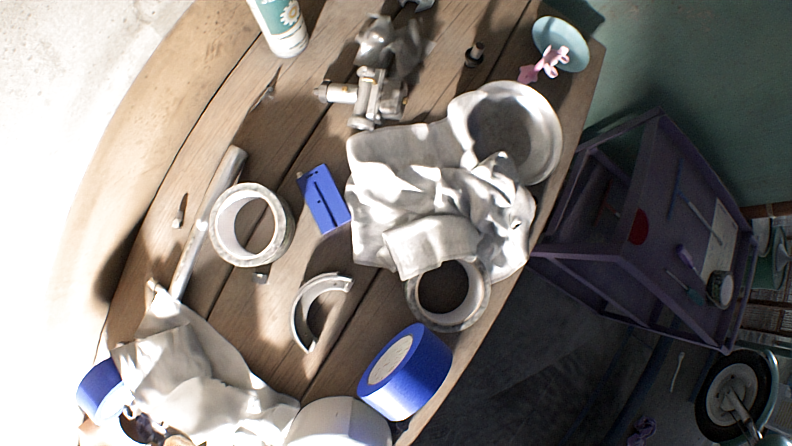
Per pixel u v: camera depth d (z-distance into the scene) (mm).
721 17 265
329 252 430
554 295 1267
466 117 392
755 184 465
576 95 449
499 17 458
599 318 1260
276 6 330
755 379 513
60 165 243
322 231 414
